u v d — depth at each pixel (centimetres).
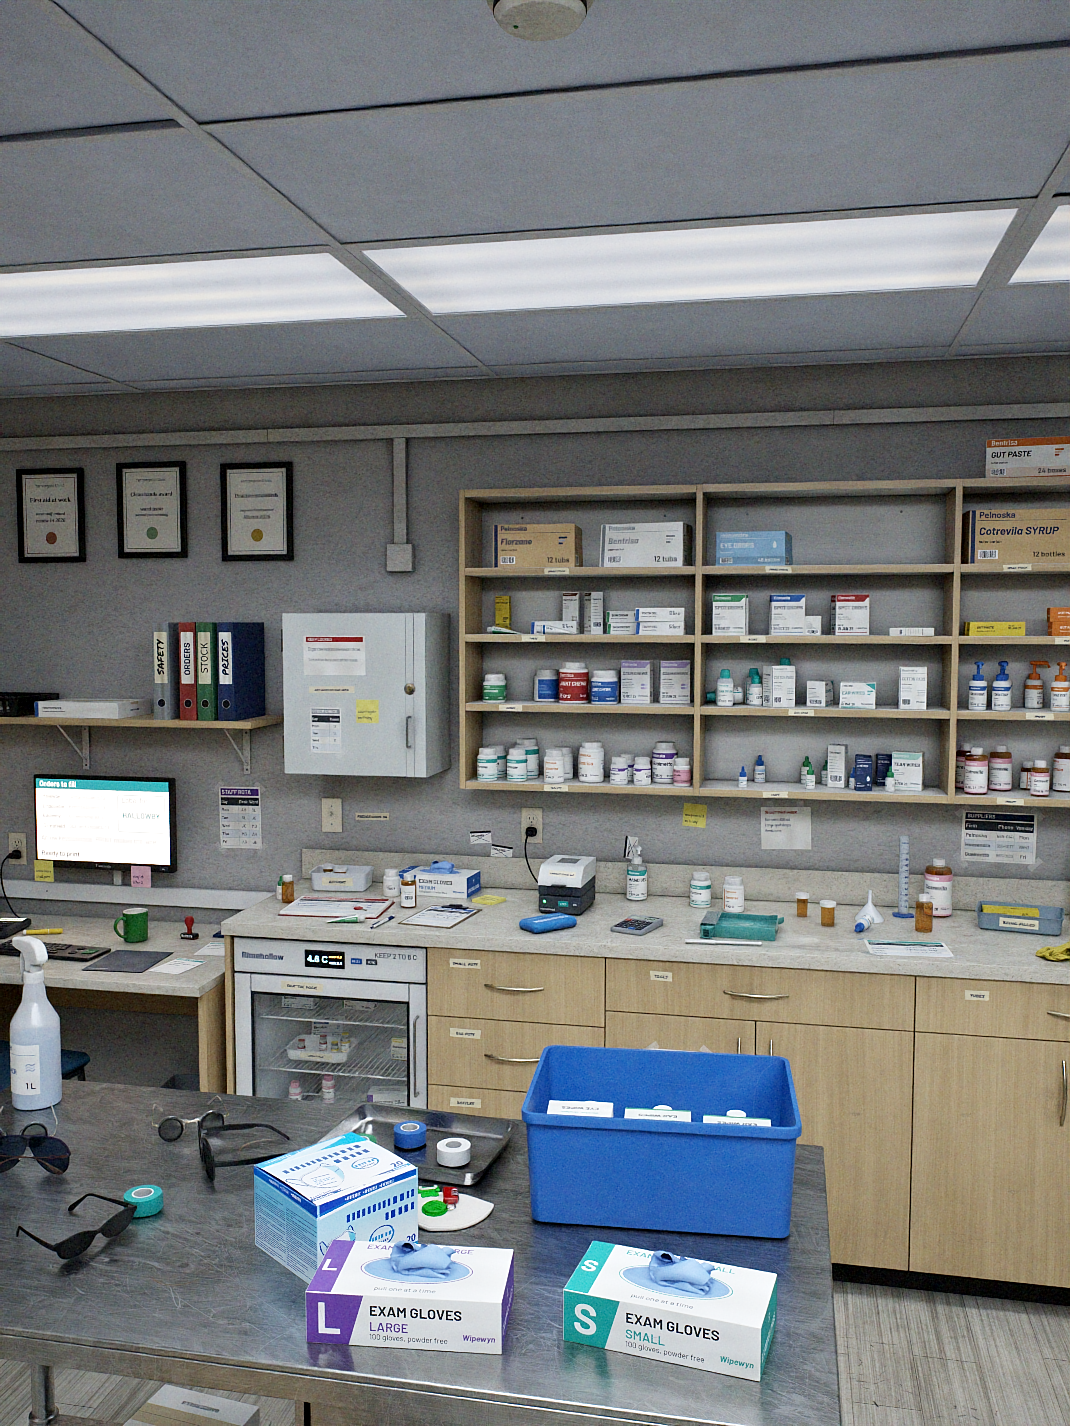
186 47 163.9
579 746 384.9
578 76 173.4
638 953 323.2
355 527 396.0
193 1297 157.7
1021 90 176.5
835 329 321.4
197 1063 421.4
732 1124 171.0
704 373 369.6
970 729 360.2
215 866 414.7
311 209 228.0
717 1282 148.6
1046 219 231.6
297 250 251.2
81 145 197.2
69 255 256.7
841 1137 316.8
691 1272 146.7
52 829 415.1
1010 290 282.8
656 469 374.6
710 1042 322.2
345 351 348.3
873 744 366.2
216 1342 147.8
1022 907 347.8
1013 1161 308.3
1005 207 224.9
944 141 195.3
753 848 376.6
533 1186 176.4
